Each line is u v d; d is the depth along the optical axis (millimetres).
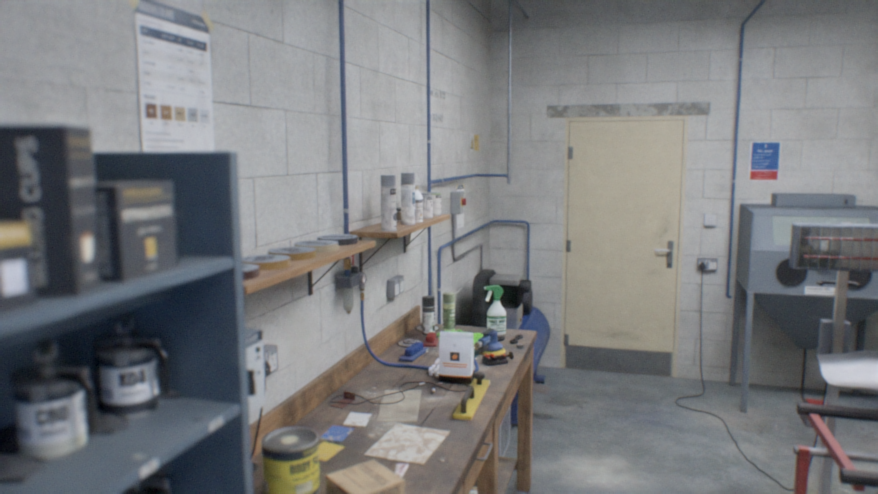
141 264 1193
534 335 3531
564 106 5444
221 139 1970
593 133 5412
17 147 994
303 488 1854
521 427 3616
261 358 1683
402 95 3489
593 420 4628
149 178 1445
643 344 5529
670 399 5010
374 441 2249
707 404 4908
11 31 1295
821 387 5200
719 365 5387
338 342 2822
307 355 2551
